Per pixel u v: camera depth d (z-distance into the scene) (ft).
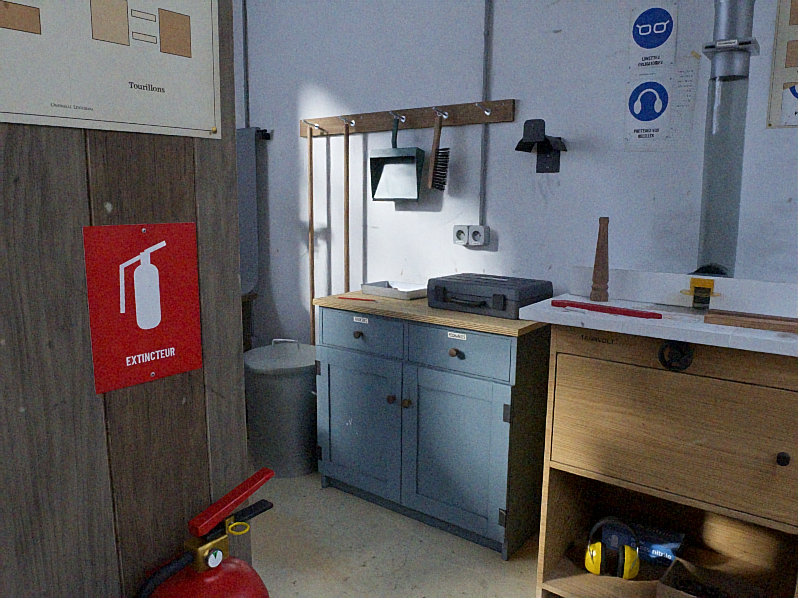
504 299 7.052
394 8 8.143
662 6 6.148
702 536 6.343
